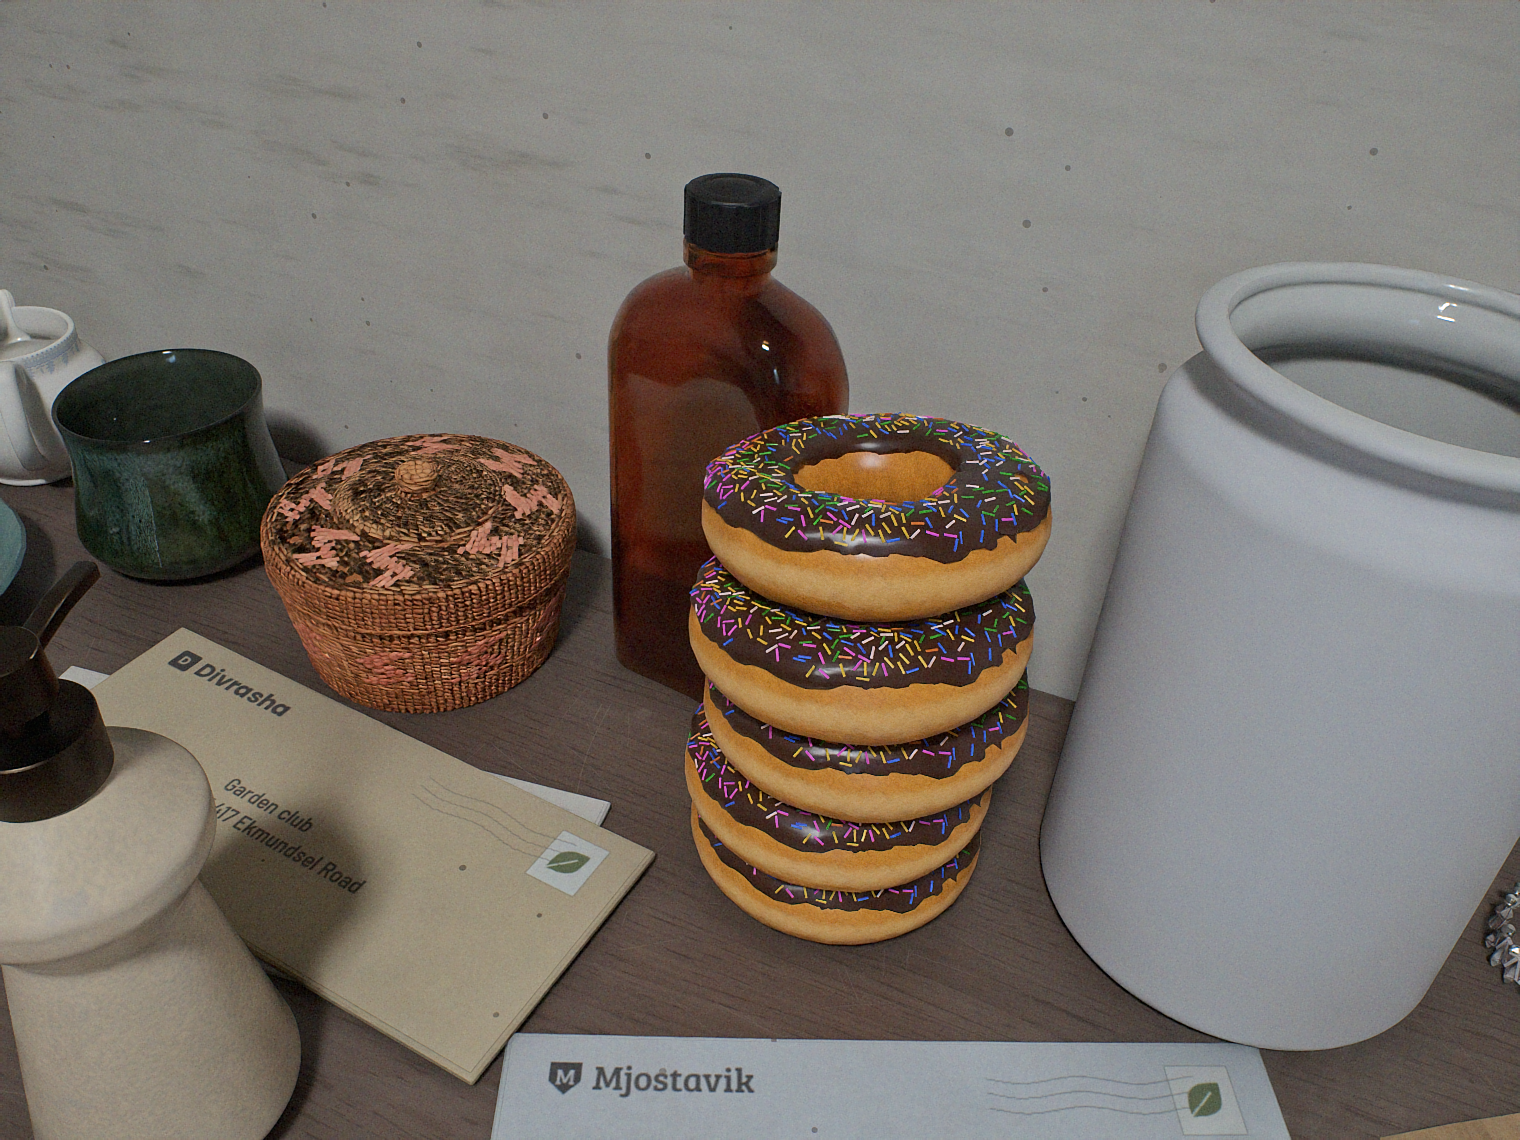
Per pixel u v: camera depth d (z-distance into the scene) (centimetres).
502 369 57.8
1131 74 40.3
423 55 50.5
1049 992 40.9
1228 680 32.9
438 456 52.2
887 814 35.9
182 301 64.1
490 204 53.1
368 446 53.9
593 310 53.9
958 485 34.7
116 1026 29.7
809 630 34.1
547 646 52.4
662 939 41.8
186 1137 32.0
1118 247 43.5
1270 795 33.4
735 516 34.2
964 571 32.9
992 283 46.1
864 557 32.6
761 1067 37.7
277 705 48.8
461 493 49.6
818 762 35.4
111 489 51.8
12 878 26.5
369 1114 36.1
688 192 39.8
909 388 49.8
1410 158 38.3
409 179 54.1
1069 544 50.7
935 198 45.2
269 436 56.5
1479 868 34.6
